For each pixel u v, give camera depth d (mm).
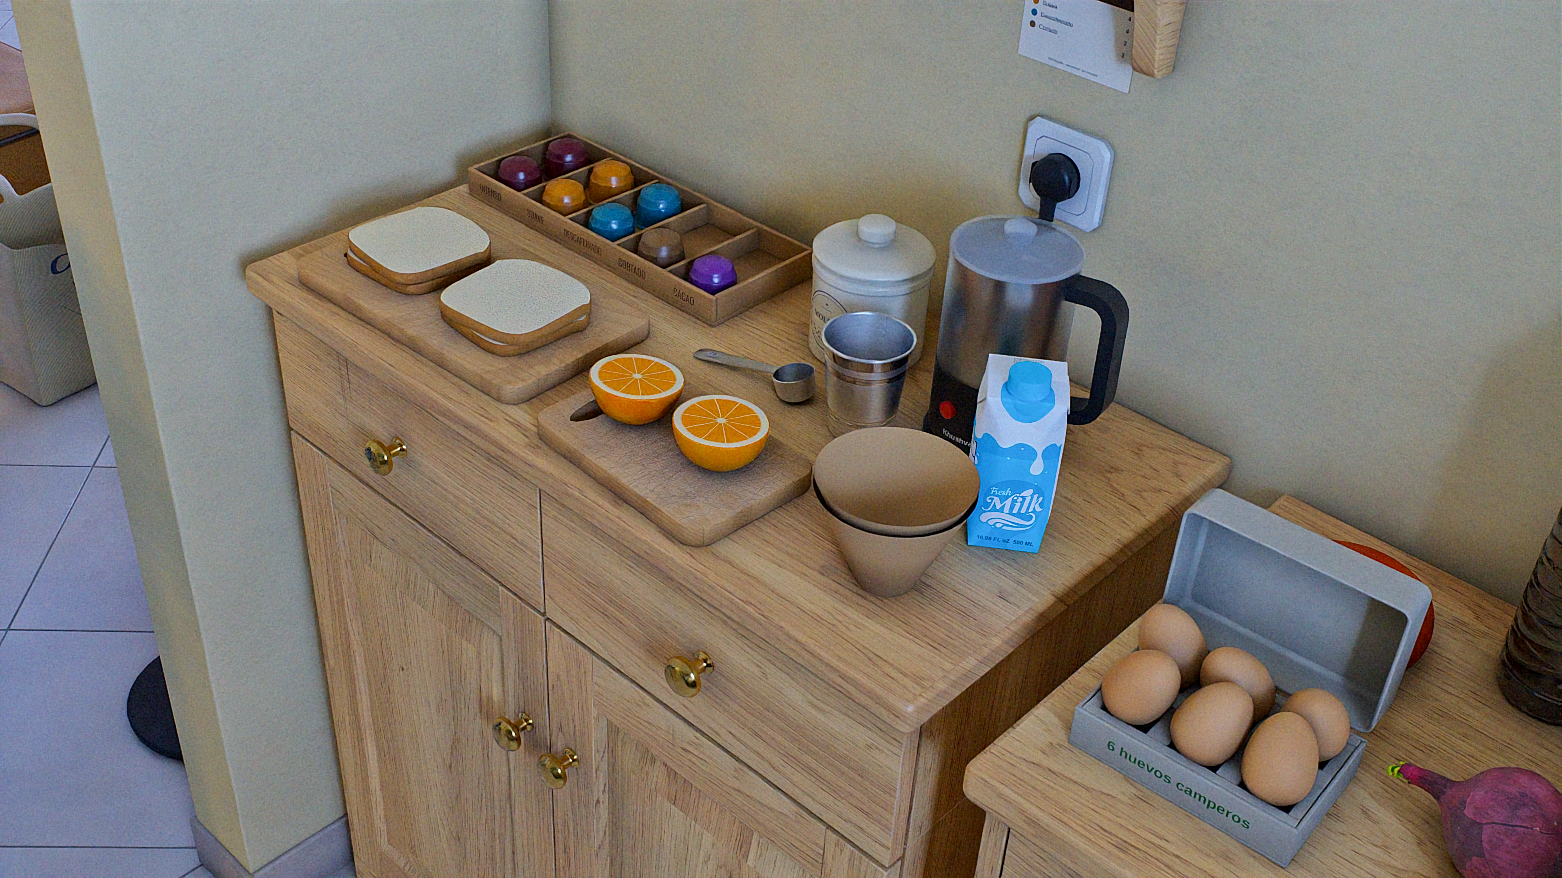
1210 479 1300
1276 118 1173
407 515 1501
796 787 1225
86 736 2210
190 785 1964
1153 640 1038
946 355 1244
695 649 1246
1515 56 1040
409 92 1612
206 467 1626
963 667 1100
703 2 1534
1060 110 1301
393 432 1449
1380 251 1158
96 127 1384
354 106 1571
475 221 1581
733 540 1197
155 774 2161
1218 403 1308
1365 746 1017
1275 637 1072
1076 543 1214
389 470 1430
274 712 1848
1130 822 992
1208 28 1182
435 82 1631
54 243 2867
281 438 1682
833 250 1355
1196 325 1292
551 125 1775
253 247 1554
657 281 1468
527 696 1474
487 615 1465
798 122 1510
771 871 1306
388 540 1545
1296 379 1248
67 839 2066
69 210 1499
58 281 2769
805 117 1502
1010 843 1053
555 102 1754
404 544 1525
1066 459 1302
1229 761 995
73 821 2090
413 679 1636
